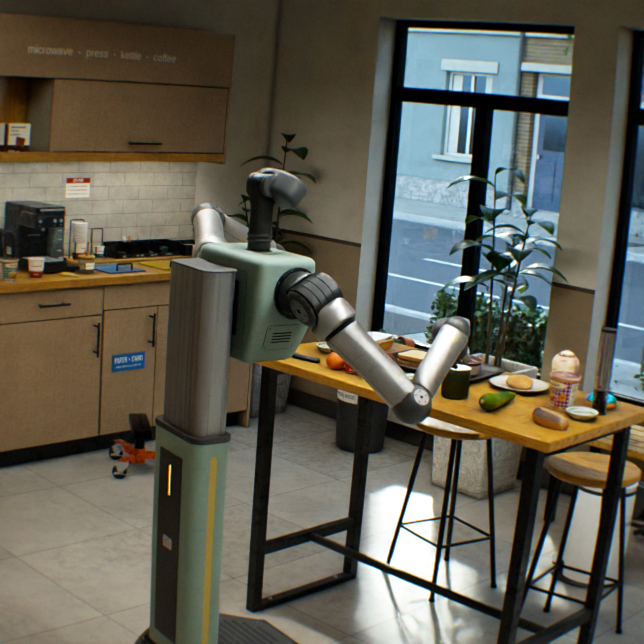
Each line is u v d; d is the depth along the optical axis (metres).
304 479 5.463
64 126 5.435
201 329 2.820
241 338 2.884
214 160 6.161
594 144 5.221
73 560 4.256
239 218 6.711
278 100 6.677
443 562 4.546
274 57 6.659
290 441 6.061
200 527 2.899
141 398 5.684
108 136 5.635
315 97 6.465
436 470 5.500
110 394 5.539
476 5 5.620
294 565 4.415
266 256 2.867
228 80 6.119
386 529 4.879
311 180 6.541
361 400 4.191
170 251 6.196
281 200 2.923
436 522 5.003
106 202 5.994
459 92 5.929
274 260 2.836
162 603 3.034
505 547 4.746
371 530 4.855
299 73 6.539
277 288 2.845
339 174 6.384
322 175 6.477
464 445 5.357
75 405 5.398
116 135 5.668
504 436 3.102
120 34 5.556
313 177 6.421
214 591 2.965
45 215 5.293
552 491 5.049
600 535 3.505
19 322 5.103
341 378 3.543
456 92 5.943
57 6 5.537
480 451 5.293
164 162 6.219
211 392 2.855
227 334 2.849
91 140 5.566
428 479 5.595
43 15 5.490
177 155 5.974
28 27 5.168
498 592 4.271
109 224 6.036
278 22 6.626
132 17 5.883
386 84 6.216
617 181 5.266
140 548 4.446
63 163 5.751
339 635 3.827
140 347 5.620
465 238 5.988
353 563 4.303
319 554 4.547
